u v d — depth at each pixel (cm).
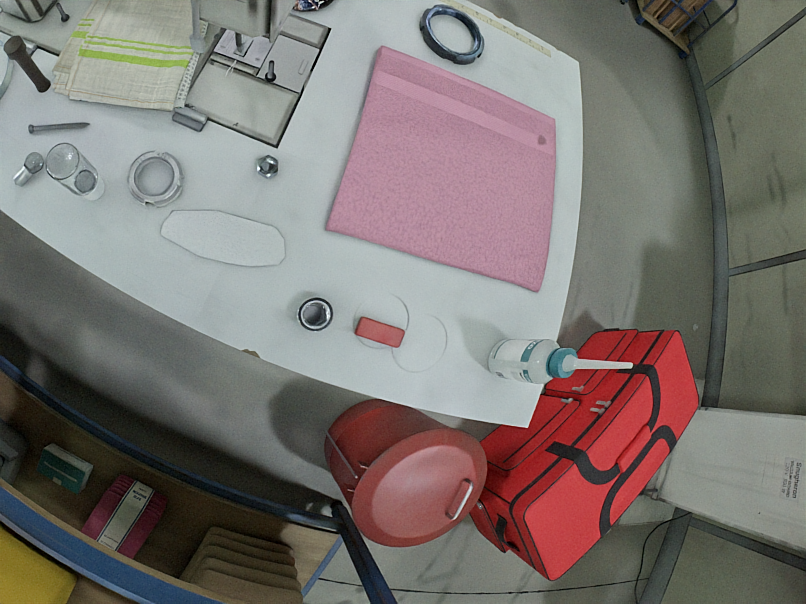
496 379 30.8
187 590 28.3
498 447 70.3
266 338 34.1
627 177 118.1
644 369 55.1
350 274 36.8
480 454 51.8
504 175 40.0
